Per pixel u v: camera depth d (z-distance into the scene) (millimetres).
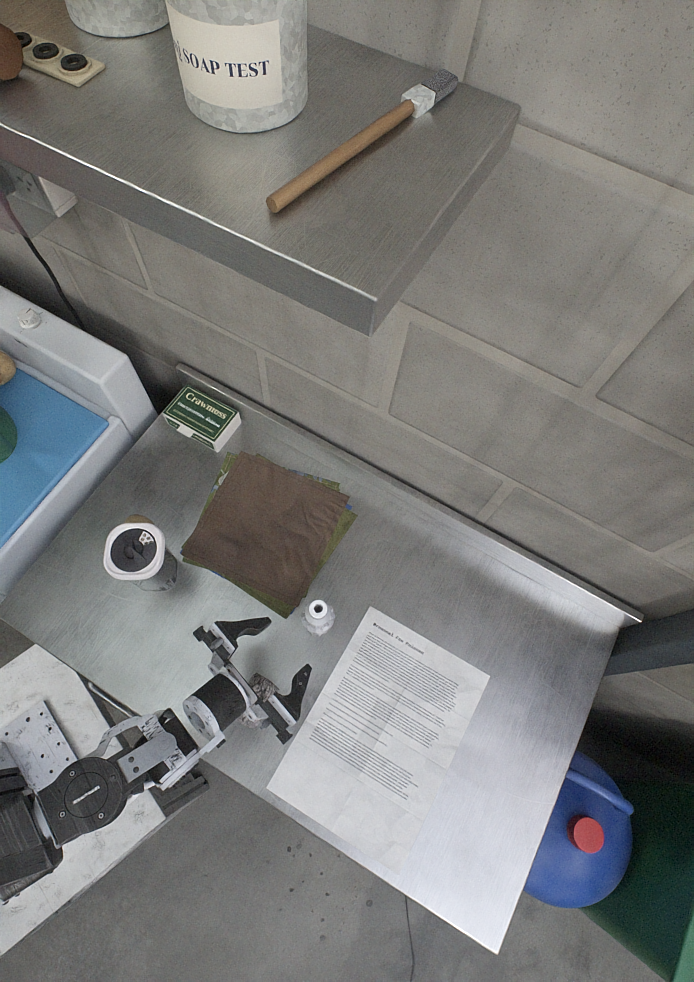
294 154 303
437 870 690
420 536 873
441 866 692
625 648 812
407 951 1291
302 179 283
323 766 732
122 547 714
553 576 803
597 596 786
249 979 1253
